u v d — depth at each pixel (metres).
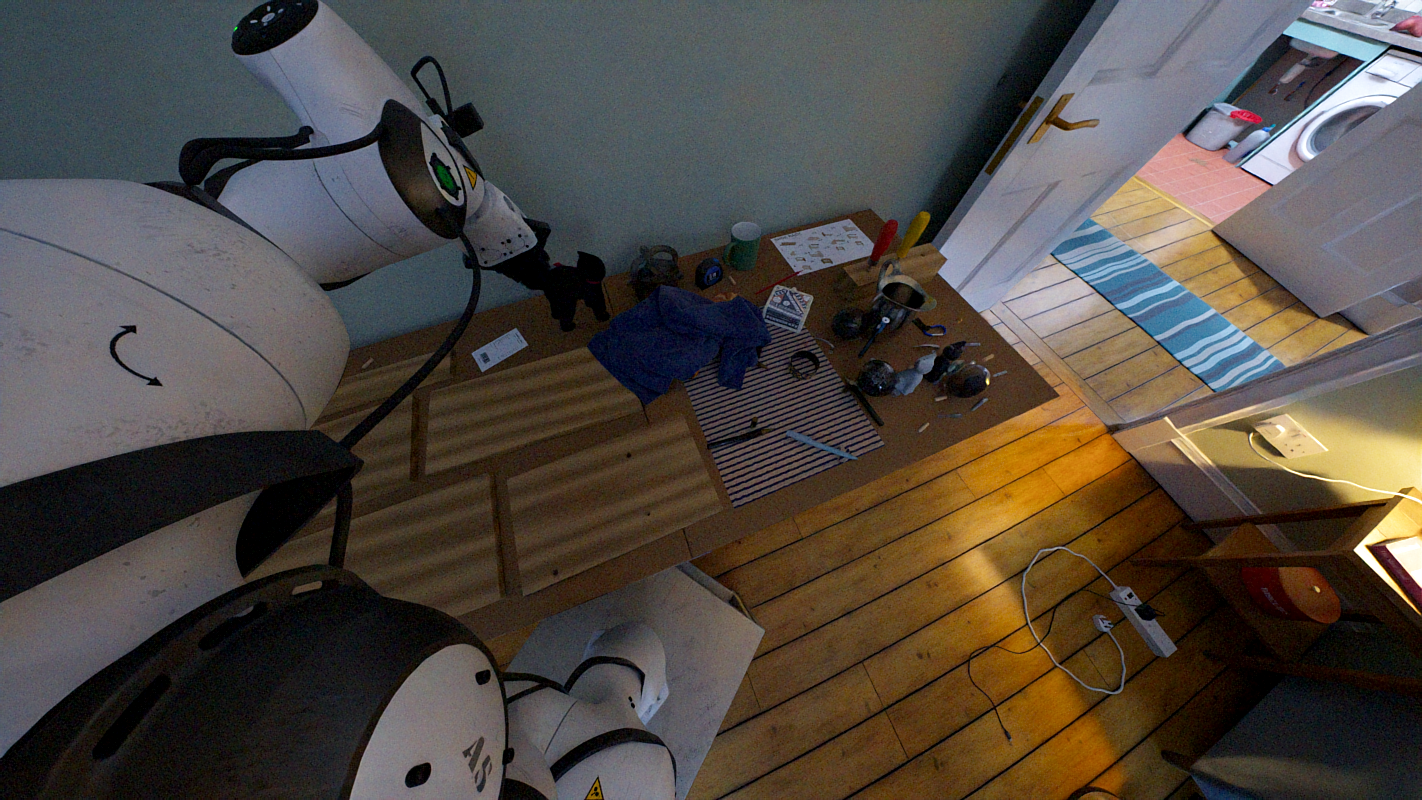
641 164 0.666
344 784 0.060
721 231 0.886
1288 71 2.243
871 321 0.674
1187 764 0.817
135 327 0.074
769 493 0.573
